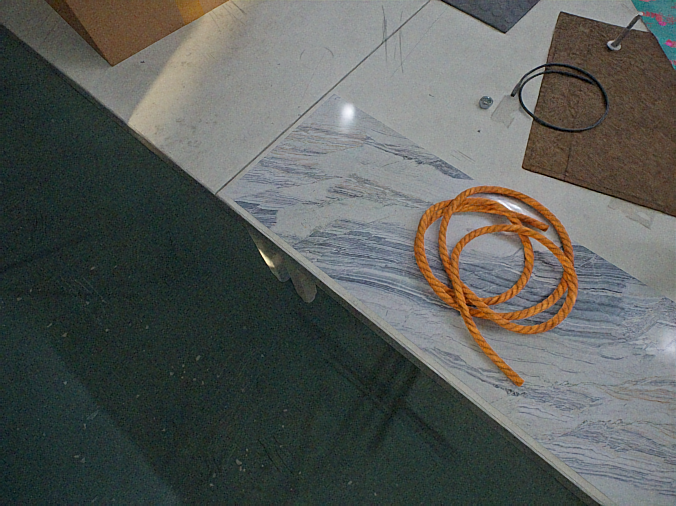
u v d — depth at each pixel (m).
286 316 1.175
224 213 1.334
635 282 0.470
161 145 0.569
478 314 0.444
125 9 0.595
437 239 0.498
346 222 0.509
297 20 0.690
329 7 0.705
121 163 1.430
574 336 0.443
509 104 0.599
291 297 1.201
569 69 0.625
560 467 0.388
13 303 1.199
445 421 1.046
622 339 0.441
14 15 0.702
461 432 1.034
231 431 1.040
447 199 0.524
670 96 0.599
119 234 1.301
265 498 0.973
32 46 0.666
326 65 0.640
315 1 0.713
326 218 0.512
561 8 0.699
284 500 0.971
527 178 0.539
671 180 0.532
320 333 1.152
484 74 0.628
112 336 1.153
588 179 0.533
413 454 1.013
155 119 0.591
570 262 0.460
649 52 0.642
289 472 0.997
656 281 0.472
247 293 1.208
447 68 0.635
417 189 0.531
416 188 0.532
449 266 0.469
